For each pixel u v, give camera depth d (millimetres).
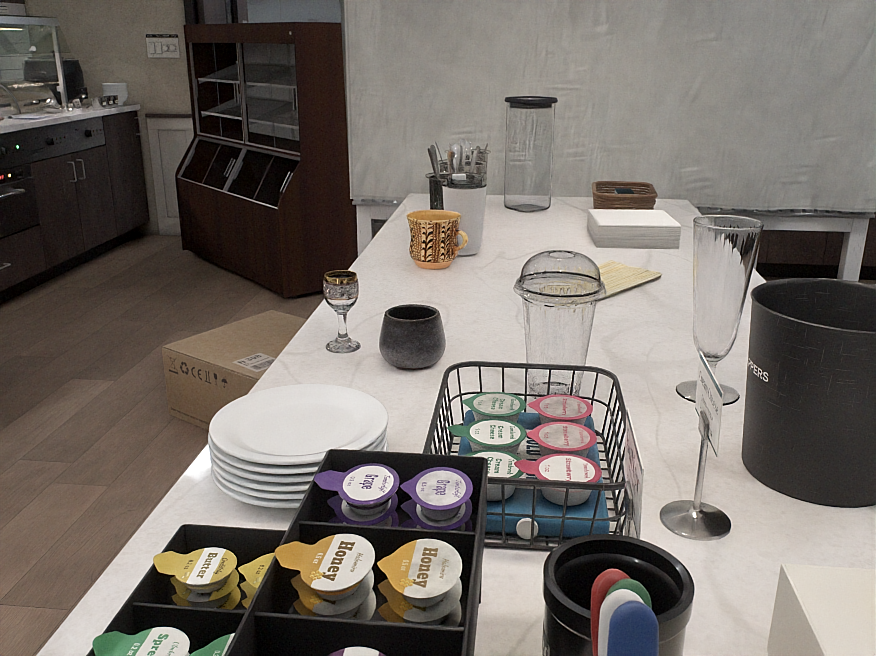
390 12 2139
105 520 2250
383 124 2235
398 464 574
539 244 1668
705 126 2159
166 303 4097
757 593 616
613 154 2216
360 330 1170
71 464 2545
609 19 2105
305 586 457
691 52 2108
